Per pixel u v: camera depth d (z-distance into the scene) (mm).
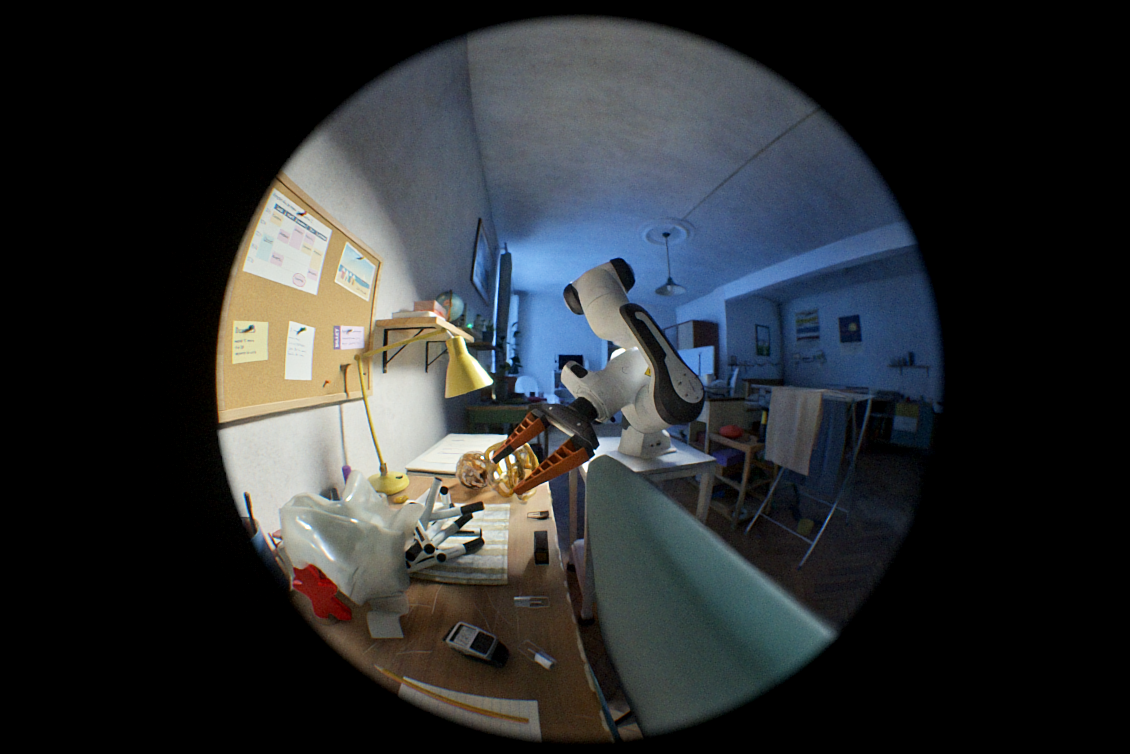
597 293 511
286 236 160
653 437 815
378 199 416
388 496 424
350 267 381
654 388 388
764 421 1344
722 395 1918
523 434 427
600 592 202
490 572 270
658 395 374
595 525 197
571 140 1145
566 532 1376
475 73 500
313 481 276
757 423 2013
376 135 271
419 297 824
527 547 344
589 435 355
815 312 3114
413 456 782
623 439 849
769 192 1280
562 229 2363
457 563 275
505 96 723
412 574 226
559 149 1231
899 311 1374
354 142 215
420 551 224
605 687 367
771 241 2005
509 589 246
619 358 471
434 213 807
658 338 417
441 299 860
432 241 855
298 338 253
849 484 1263
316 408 318
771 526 1150
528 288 4322
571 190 1711
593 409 421
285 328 215
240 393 112
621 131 1043
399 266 633
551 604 226
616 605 143
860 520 771
